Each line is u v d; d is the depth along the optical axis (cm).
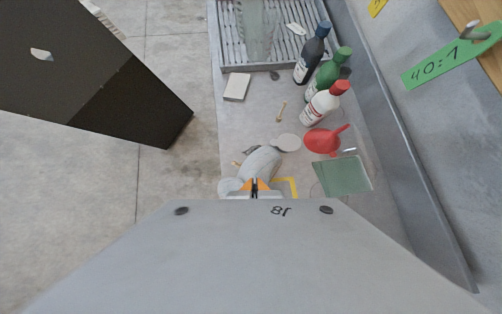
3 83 42.1
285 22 49.0
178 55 157.5
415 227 31.7
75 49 51.2
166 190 121.5
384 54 36.1
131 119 82.6
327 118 41.3
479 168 23.6
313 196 35.9
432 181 30.2
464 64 23.5
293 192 36.0
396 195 34.9
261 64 42.5
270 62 42.5
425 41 27.9
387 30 34.5
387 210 35.2
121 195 120.2
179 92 145.7
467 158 24.8
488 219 23.5
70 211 116.8
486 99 21.9
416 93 30.7
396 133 32.7
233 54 45.4
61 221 114.9
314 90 35.6
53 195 119.8
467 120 24.1
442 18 25.2
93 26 52.3
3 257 108.4
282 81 44.4
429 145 29.8
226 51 45.7
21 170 124.8
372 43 38.9
